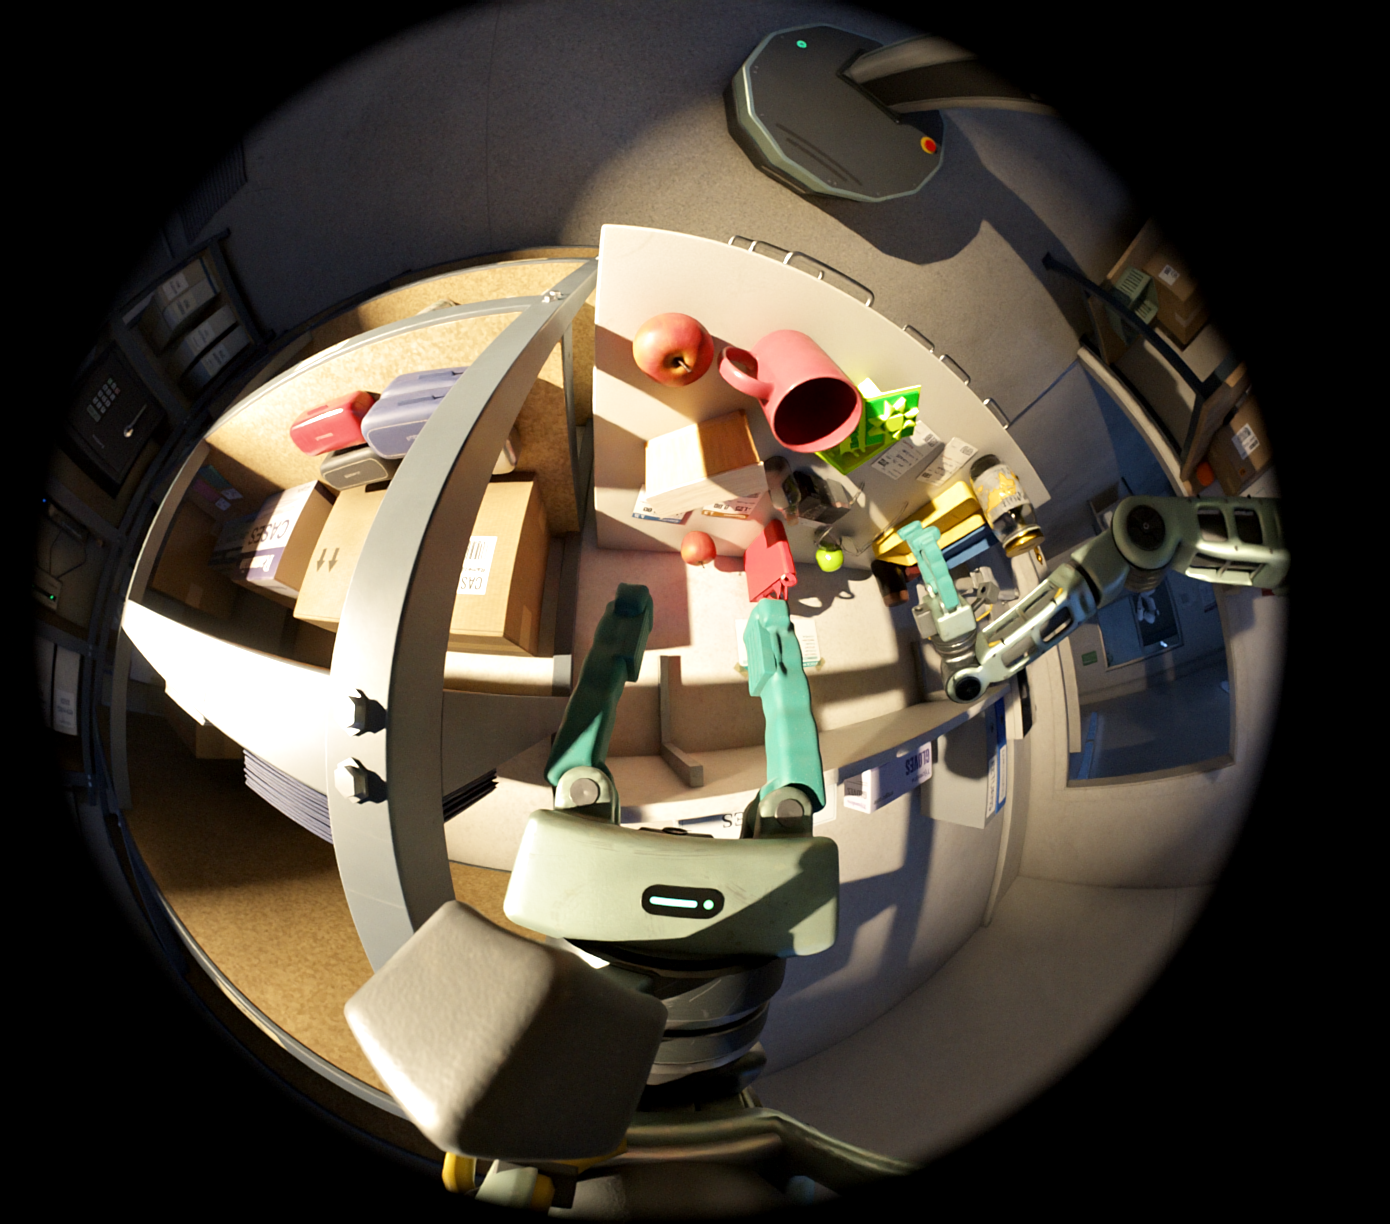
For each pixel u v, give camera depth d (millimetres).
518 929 192
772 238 422
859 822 451
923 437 262
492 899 239
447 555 92
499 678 452
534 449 338
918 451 287
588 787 74
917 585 737
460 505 98
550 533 524
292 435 147
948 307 418
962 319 429
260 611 326
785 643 120
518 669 464
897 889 379
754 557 541
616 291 153
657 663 514
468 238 331
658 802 231
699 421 294
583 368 526
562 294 178
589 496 615
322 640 376
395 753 55
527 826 56
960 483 317
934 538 216
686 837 59
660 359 173
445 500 86
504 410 123
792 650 117
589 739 88
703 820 280
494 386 108
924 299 441
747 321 178
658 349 165
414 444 89
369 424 163
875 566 615
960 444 251
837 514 373
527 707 204
